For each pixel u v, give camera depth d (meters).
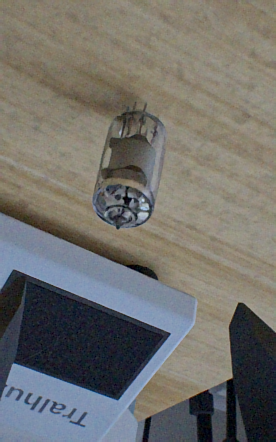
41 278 0.287
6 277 0.286
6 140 0.261
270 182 0.256
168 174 0.262
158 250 0.307
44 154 0.265
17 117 0.250
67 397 0.328
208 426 1.108
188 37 0.207
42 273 0.285
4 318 0.143
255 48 0.206
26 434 0.342
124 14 0.204
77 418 0.337
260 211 0.271
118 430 0.388
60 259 0.286
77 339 0.306
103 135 0.250
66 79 0.230
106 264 0.297
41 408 0.331
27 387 0.323
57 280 0.288
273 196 0.262
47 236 0.289
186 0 0.196
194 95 0.226
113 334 0.305
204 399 1.123
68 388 0.325
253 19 0.198
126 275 0.300
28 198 0.291
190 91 0.225
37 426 0.339
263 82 0.217
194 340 0.376
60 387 0.324
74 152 0.261
